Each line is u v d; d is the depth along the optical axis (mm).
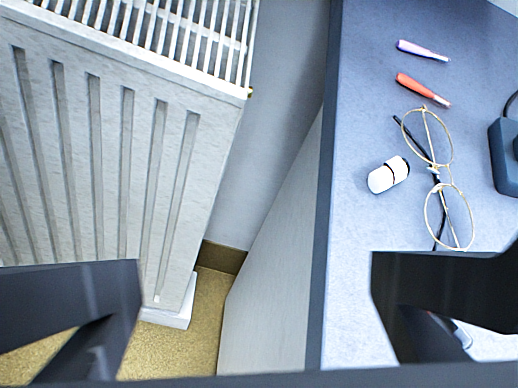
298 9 589
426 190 453
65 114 537
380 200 429
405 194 442
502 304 69
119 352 106
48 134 555
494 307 71
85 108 516
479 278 74
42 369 93
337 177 418
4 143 584
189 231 711
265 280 739
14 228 740
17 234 755
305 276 546
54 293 79
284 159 821
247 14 515
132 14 491
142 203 659
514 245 65
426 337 102
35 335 74
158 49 465
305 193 603
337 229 405
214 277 1169
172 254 773
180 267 809
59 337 1010
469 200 471
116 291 104
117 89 491
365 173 430
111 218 696
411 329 103
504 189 482
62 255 803
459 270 80
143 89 488
